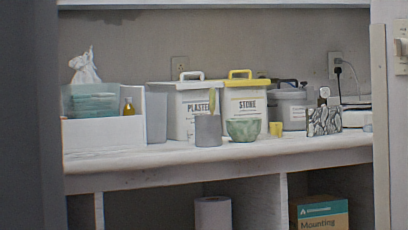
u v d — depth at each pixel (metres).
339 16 3.785
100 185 2.608
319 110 3.108
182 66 3.392
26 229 1.028
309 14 3.706
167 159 2.681
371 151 3.132
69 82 3.163
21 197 1.026
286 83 3.644
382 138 1.915
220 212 2.995
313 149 2.958
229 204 3.028
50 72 1.117
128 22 3.286
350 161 3.085
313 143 2.958
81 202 2.702
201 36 3.444
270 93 3.344
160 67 3.353
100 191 2.608
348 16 3.809
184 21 3.407
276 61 3.620
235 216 3.206
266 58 3.596
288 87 3.649
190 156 2.722
